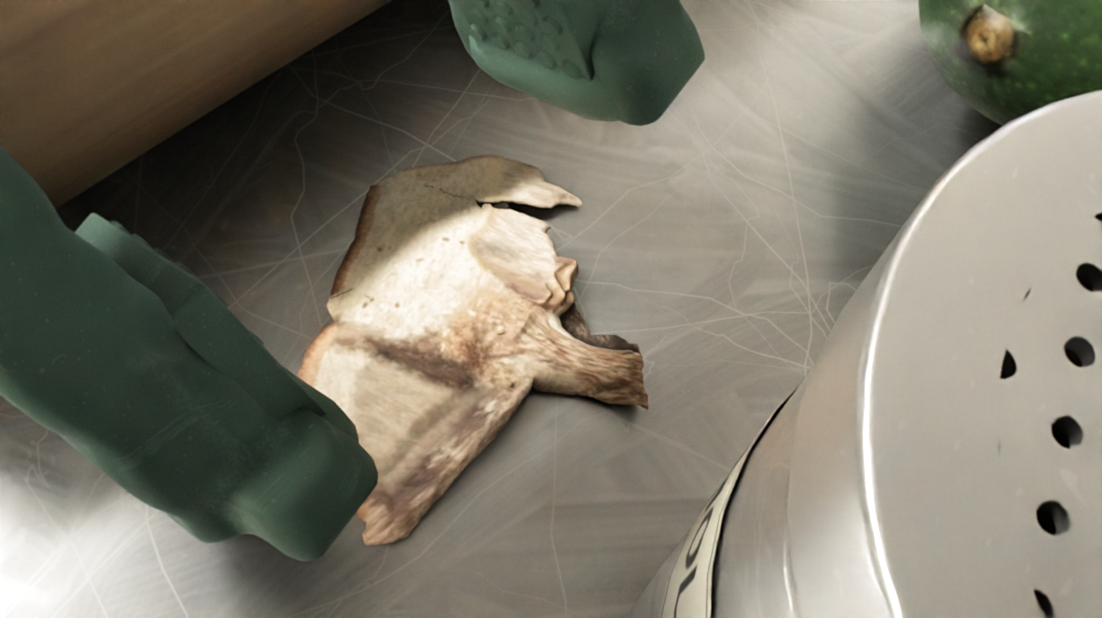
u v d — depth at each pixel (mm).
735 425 200
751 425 200
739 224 216
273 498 152
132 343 134
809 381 108
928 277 95
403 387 190
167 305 137
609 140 219
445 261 199
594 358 196
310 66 217
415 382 190
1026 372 93
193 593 176
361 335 194
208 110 190
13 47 155
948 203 99
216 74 180
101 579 175
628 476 194
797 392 123
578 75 175
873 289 96
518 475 191
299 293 199
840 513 91
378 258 199
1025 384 93
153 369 139
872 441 89
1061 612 85
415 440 188
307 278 200
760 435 147
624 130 221
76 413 132
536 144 217
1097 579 87
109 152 176
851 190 222
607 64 172
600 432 196
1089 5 186
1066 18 187
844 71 234
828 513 93
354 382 190
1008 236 98
